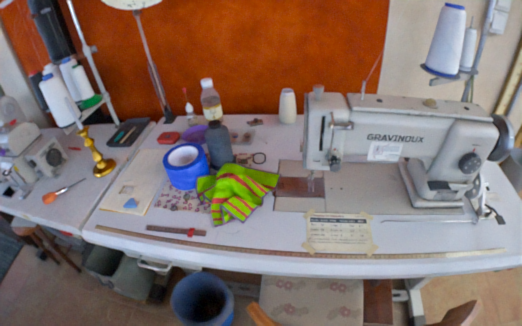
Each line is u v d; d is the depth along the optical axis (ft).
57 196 2.102
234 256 1.534
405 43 2.318
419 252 1.352
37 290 3.698
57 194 2.092
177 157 2.130
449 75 1.499
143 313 3.458
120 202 1.992
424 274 1.293
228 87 3.160
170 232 1.713
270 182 1.994
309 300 1.981
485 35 1.525
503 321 2.348
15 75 3.325
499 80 2.212
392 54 2.447
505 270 2.954
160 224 1.784
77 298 3.630
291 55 2.724
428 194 1.551
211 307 3.341
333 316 1.863
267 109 3.298
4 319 3.110
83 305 3.530
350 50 2.538
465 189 1.394
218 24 2.592
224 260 1.543
